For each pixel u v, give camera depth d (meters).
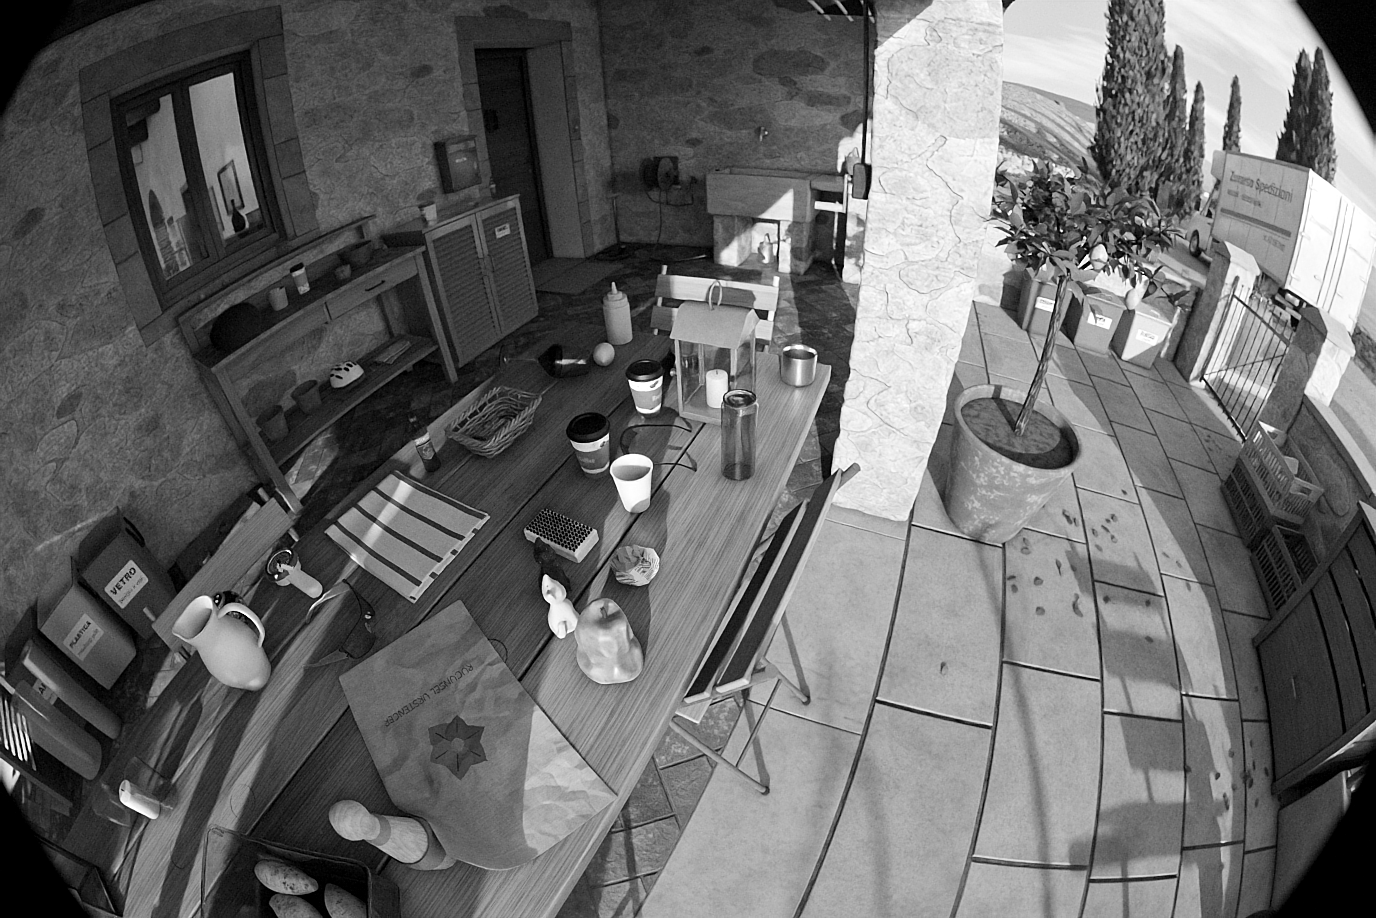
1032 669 1.235
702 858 0.945
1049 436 1.512
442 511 0.895
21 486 0.716
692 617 0.709
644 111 4.016
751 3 2.989
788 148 3.742
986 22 0.736
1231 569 1.280
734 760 1.161
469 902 0.371
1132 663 1.138
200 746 0.447
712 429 1.067
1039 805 0.884
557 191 4.272
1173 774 0.770
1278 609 0.972
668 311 1.665
